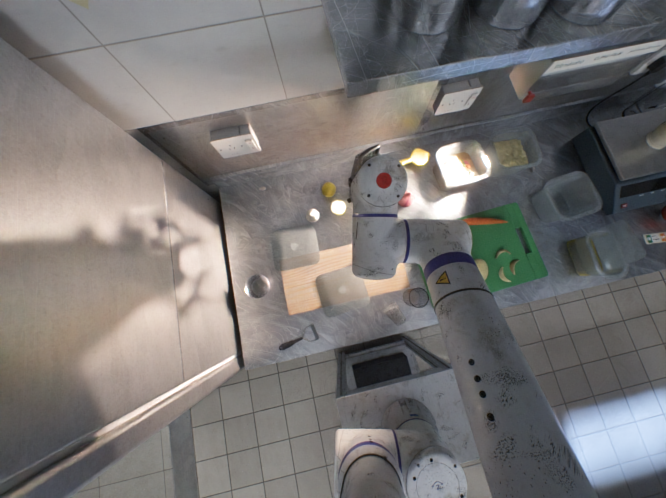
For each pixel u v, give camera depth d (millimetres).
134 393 448
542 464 247
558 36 405
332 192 942
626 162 880
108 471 1538
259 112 682
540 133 1031
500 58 407
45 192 376
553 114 1014
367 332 882
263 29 485
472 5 416
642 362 1654
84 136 463
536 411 278
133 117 609
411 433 720
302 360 1659
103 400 392
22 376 304
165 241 625
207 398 1615
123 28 434
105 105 563
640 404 1605
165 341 550
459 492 618
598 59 650
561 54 429
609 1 375
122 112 589
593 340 1680
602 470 1535
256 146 763
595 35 406
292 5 457
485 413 296
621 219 960
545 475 241
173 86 556
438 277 446
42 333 334
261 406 1606
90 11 402
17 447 286
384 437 702
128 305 476
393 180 466
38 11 389
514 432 270
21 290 322
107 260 453
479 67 415
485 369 319
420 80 414
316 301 901
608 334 1688
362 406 913
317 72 603
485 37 405
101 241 450
